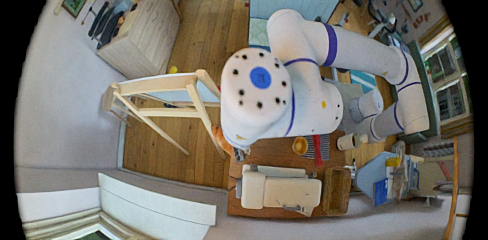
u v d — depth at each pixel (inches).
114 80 48.34
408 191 28.67
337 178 31.62
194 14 68.52
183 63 65.31
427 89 32.64
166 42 57.51
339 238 20.36
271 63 6.59
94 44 28.54
